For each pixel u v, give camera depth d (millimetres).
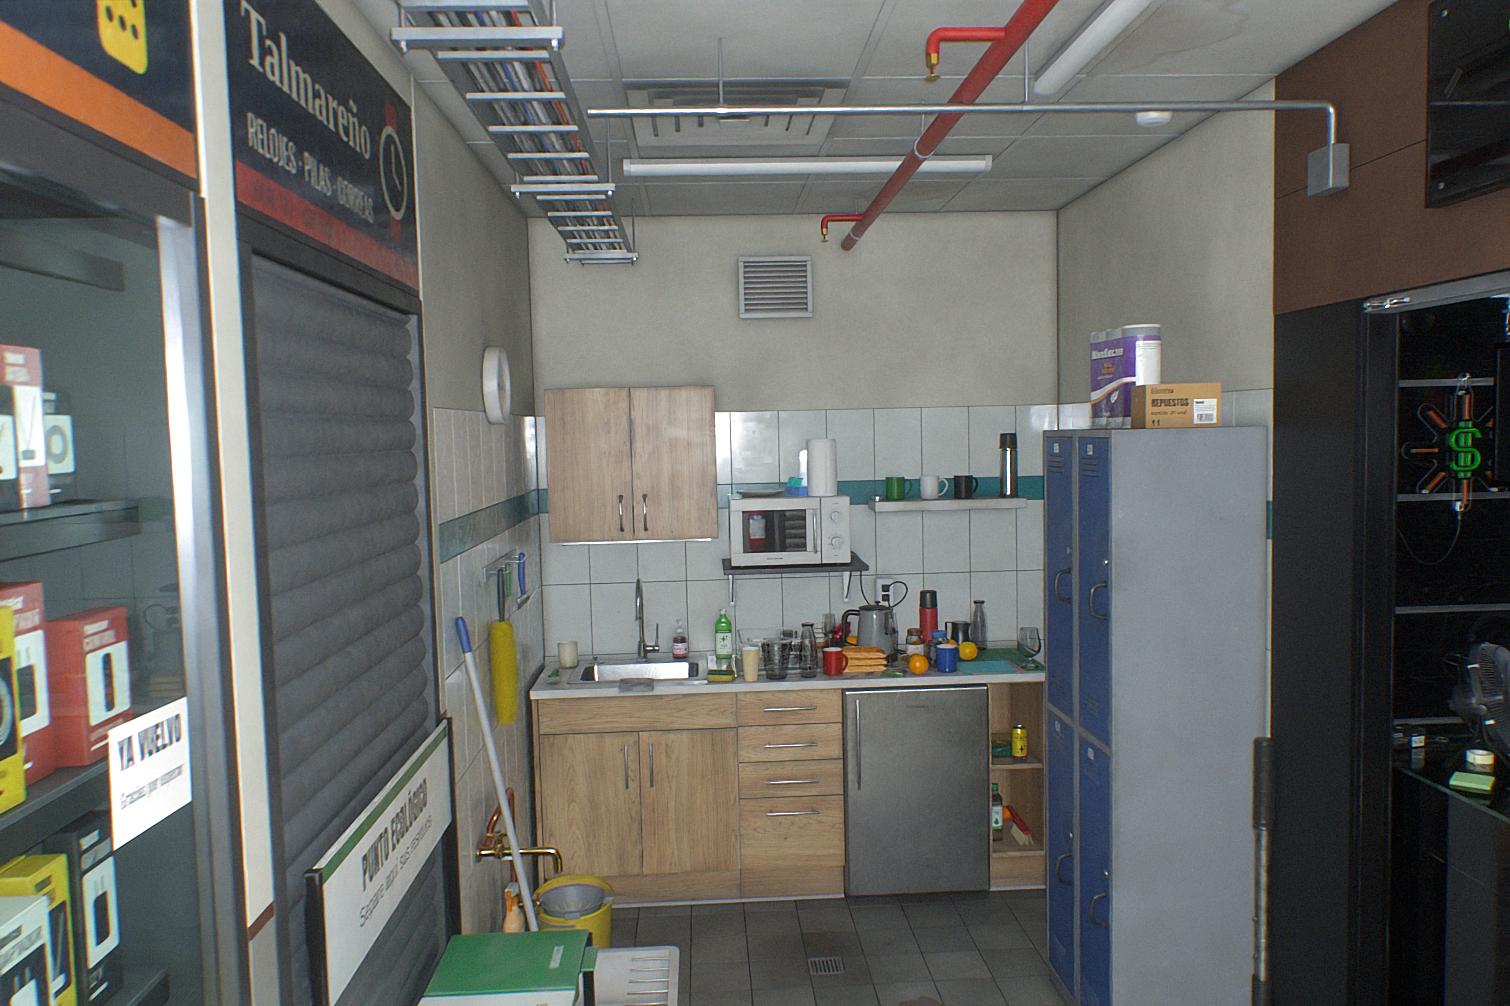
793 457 4741
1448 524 2888
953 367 4754
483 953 2755
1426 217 2341
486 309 3666
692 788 4298
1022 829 4482
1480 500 2888
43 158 1176
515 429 4160
